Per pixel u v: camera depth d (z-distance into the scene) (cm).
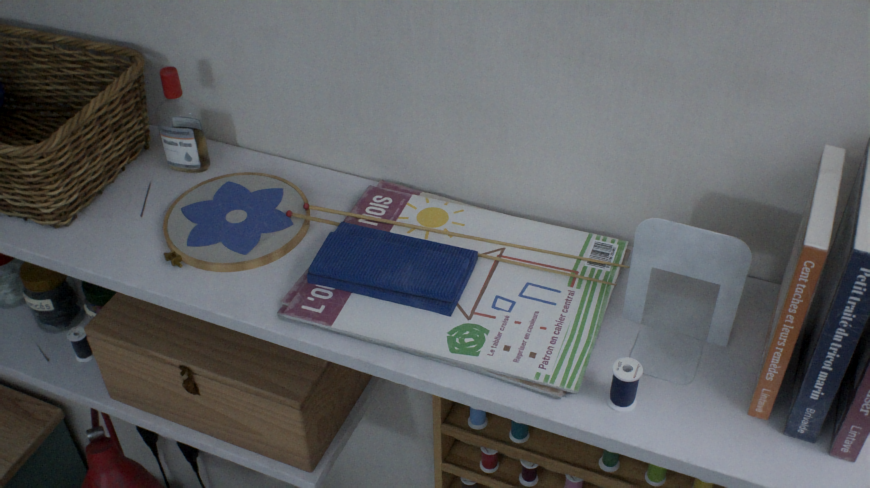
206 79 108.5
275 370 109.0
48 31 114.0
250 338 112.8
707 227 93.9
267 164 110.2
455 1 88.9
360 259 93.1
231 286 95.4
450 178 103.4
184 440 119.7
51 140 94.2
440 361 87.4
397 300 91.0
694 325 90.1
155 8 104.6
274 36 100.4
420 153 102.8
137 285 95.7
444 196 105.4
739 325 90.2
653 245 83.9
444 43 92.4
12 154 93.3
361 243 94.8
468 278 93.0
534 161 97.3
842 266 70.4
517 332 88.4
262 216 102.0
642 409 83.1
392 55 95.8
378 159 105.8
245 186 105.9
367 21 94.4
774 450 79.5
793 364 86.5
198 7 102.0
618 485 117.3
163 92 112.8
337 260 93.0
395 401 134.4
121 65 108.6
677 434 81.0
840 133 81.7
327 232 101.2
